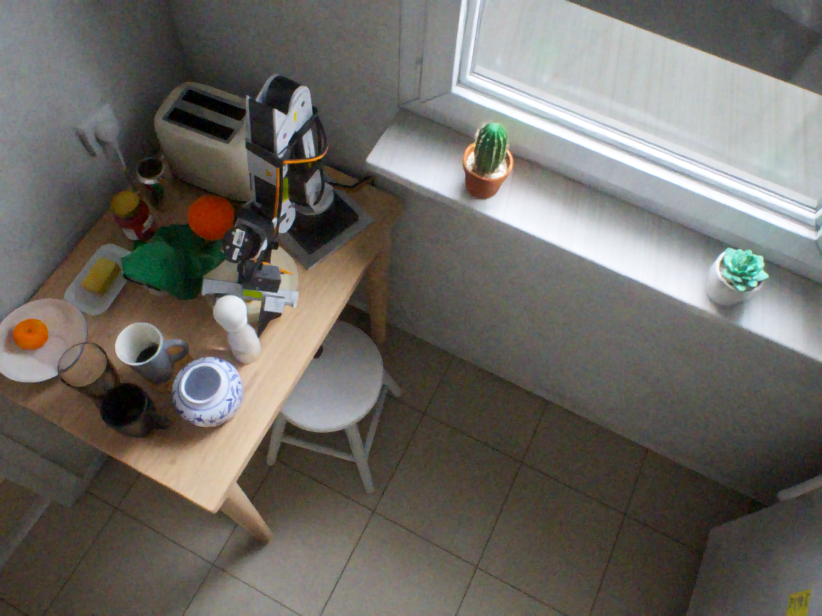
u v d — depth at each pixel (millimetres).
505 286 1748
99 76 1365
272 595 1883
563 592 1914
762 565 1561
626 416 2024
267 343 1412
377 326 2095
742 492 2046
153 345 1336
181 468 1292
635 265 1232
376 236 1539
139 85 1484
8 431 1575
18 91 1204
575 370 1940
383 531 1969
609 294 1562
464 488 2033
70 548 1917
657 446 2064
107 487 1995
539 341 1901
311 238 1502
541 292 1691
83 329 1374
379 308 1973
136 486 2000
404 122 1360
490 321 1941
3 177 1254
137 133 1546
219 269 1474
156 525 1953
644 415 1965
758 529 1663
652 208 1274
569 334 1792
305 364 1404
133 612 1851
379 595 1893
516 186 1300
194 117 1454
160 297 1450
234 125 1435
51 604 1852
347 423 1649
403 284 2009
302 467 2043
